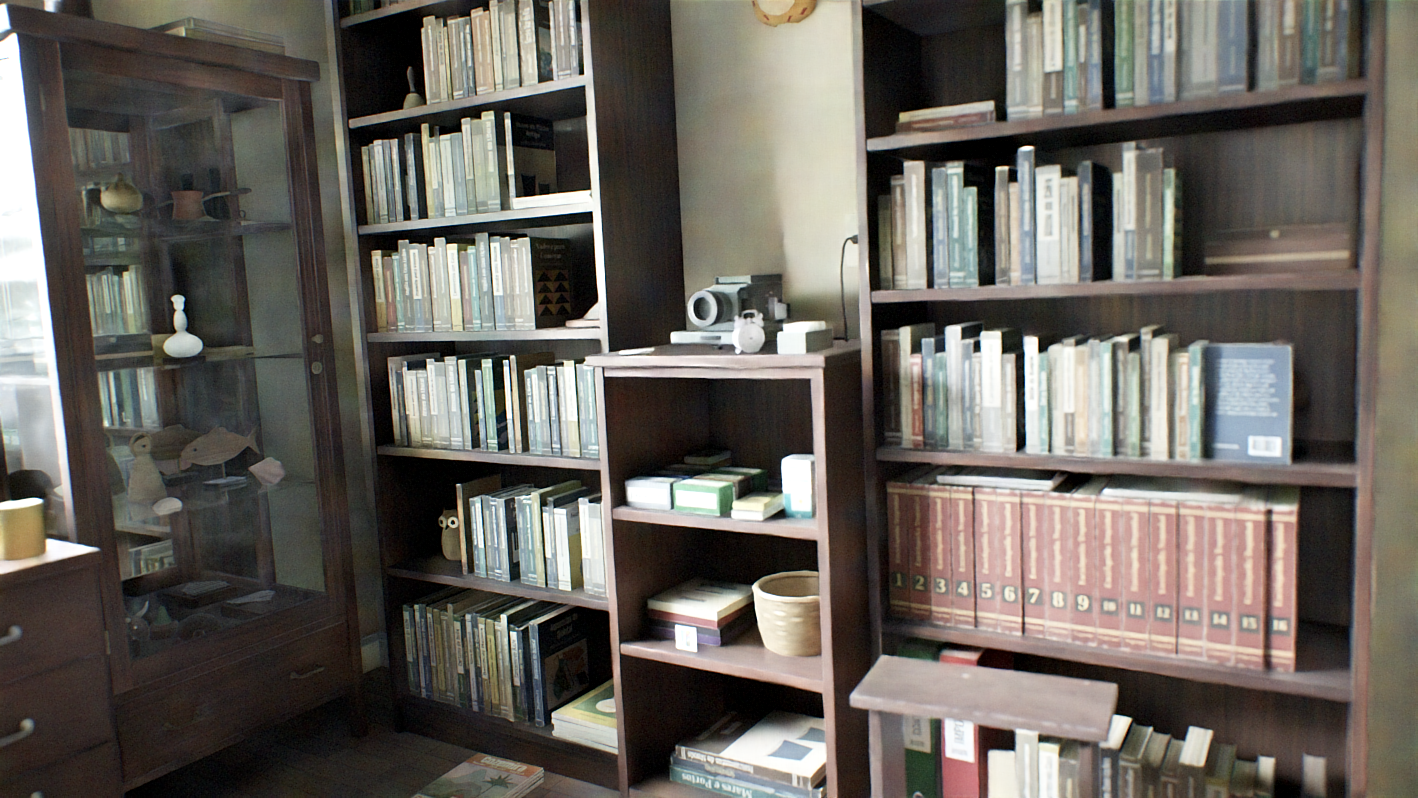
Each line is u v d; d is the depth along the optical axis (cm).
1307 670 162.4
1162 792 174.1
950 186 181.3
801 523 193.5
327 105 306.8
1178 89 160.4
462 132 241.3
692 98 241.6
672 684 235.4
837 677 192.3
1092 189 169.8
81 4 224.5
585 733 240.8
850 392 195.1
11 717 176.9
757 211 236.1
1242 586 163.6
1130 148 165.1
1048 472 188.2
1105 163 192.7
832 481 188.7
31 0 236.7
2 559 181.4
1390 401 175.4
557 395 236.0
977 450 184.3
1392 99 170.1
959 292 179.3
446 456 253.2
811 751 216.4
